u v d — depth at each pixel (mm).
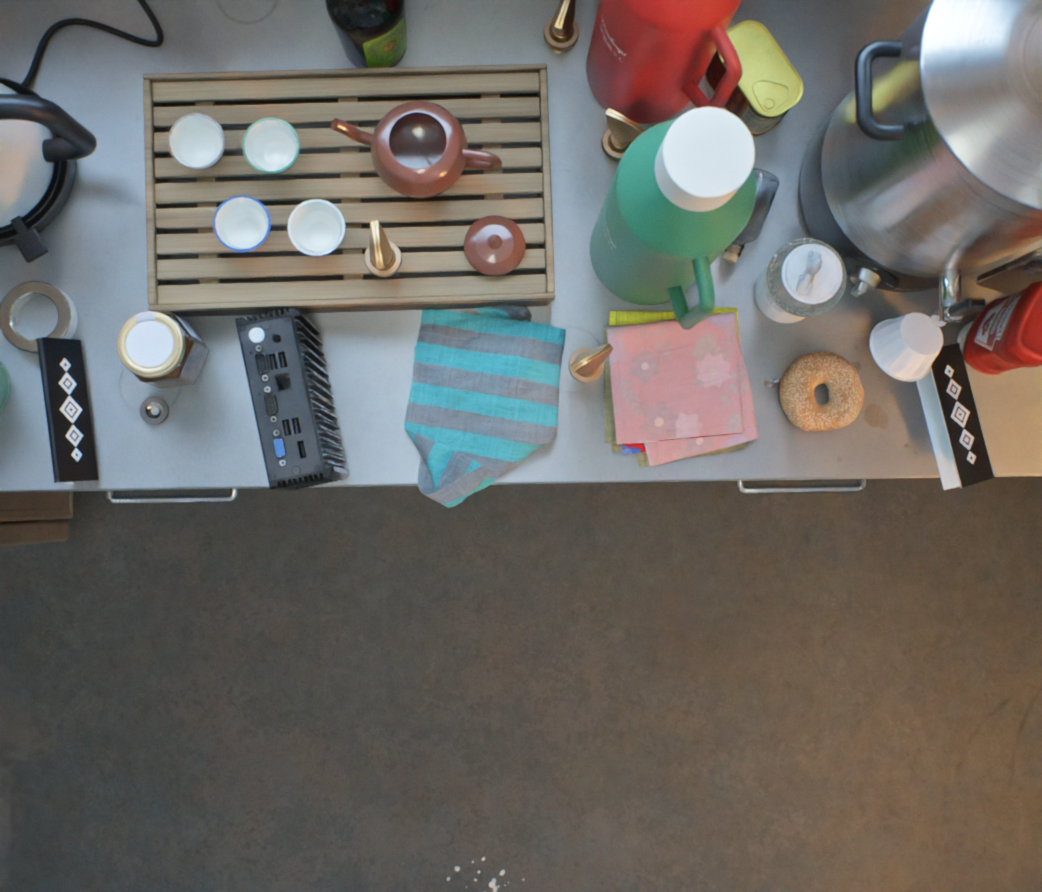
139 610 2119
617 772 2125
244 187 1298
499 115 1307
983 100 953
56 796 2104
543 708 2127
